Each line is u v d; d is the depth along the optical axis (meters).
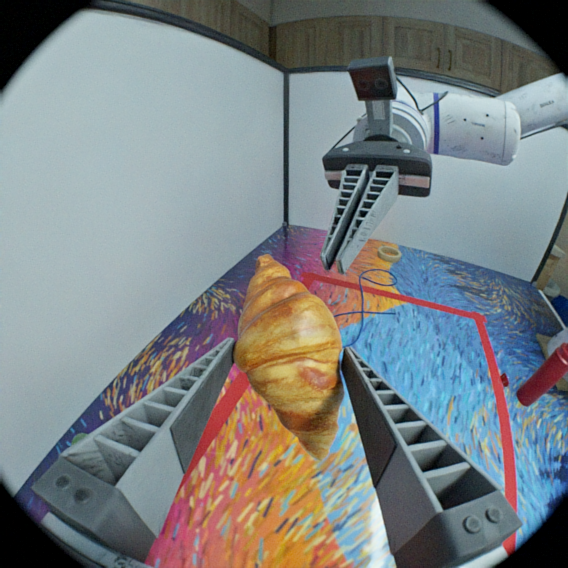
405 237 0.923
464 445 0.285
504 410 0.319
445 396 0.376
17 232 0.181
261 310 0.130
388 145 0.197
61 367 0.278
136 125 0.314
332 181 0.243
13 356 0.189
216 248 0.673
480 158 0.230
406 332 0.530
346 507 0.237
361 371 0.101
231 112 0.541
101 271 0.344
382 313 0.584
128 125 0.299
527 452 0.229
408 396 0.388
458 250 0.843
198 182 0.526
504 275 0.769
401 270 0.773
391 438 0.057
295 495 0.256
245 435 0.337
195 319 0.567
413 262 0.825
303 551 0.184
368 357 0.474
